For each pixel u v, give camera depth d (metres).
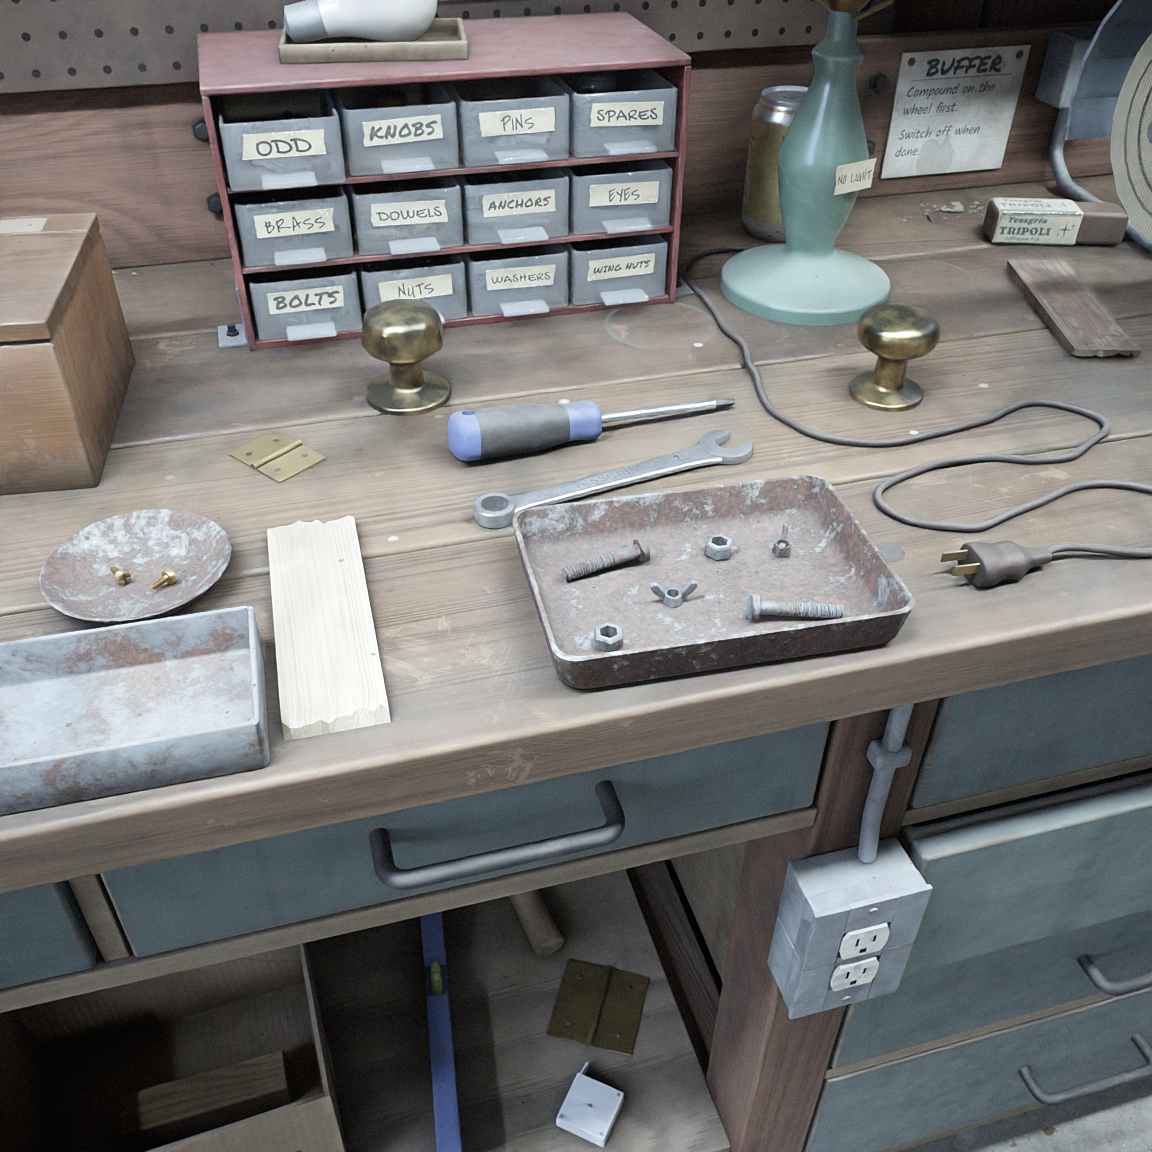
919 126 1.063
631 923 1.224
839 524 0.630
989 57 1.040
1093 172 1.152
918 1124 1.092
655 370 0.810
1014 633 0.585
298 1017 1.126
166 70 0.848
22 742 0.512
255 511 0.664
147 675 0.548
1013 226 0.995
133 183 0.905
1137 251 0.998
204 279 0.929
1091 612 0.598
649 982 1.168
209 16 0.834
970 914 0.800
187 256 0.952
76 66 0.830
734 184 1.050
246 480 0.691
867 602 0.596
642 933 1.215
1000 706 0.695
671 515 0.643
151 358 0.817
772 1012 0.865
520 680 0.552
